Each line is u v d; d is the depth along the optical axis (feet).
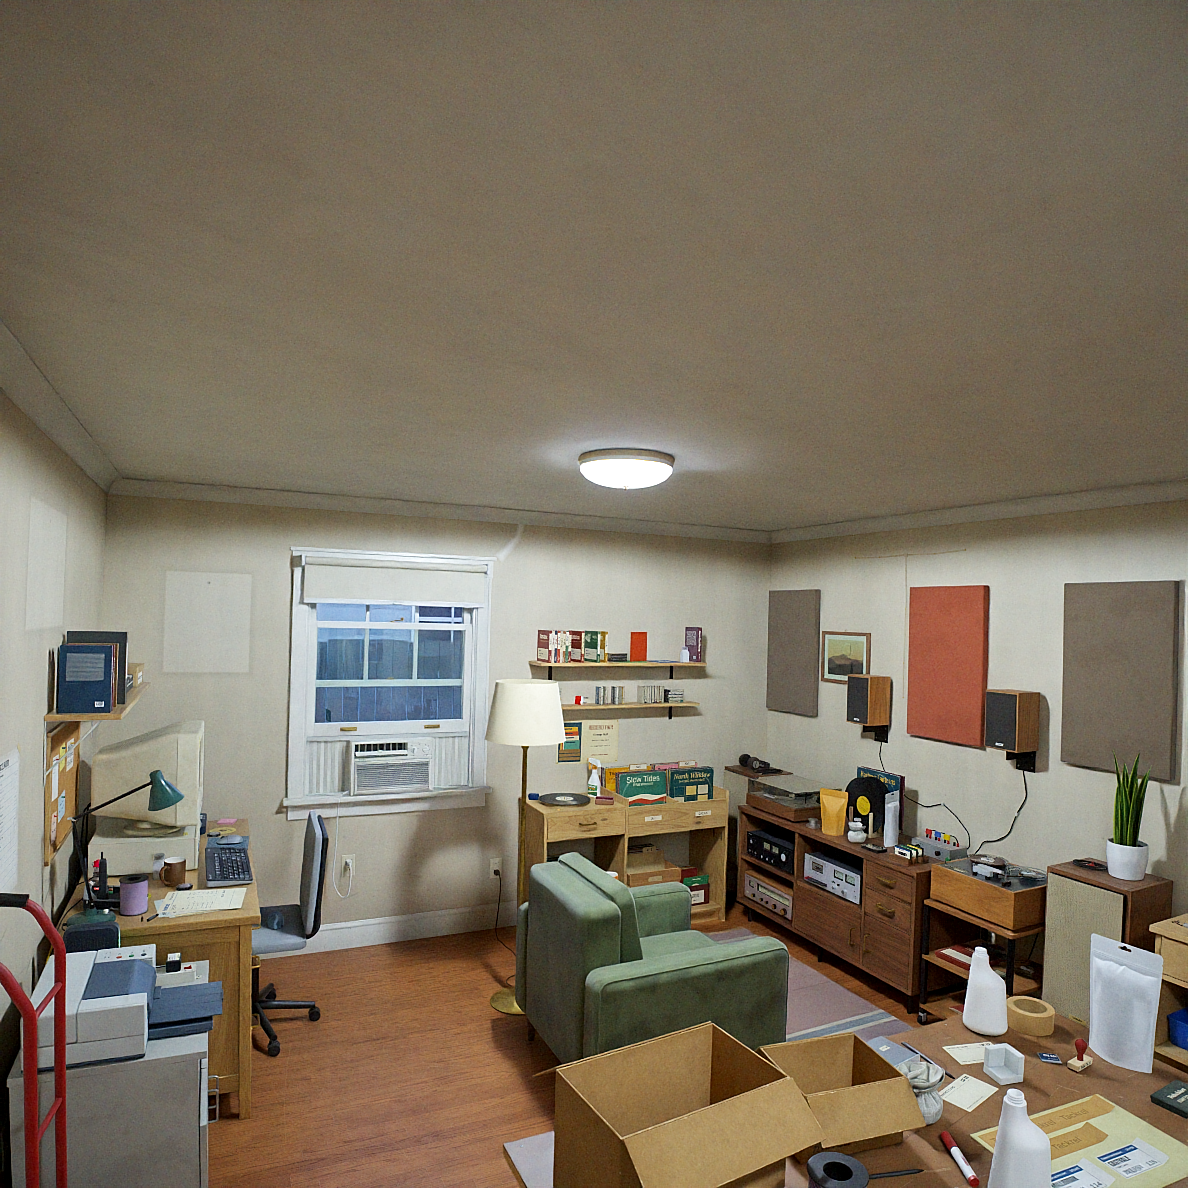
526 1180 4.362
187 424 8.548
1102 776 10.934
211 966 8.880
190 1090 6.830
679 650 16.909
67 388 7.125
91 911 8.498
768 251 4.175
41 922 5.926
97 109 3.004
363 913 14.063
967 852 12.932
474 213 3.854
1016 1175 4.076
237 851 11.070
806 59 2.680
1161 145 3.034
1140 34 2.441
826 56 2.660
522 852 12.200
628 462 9.350
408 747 14.239
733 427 8.142
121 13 2.485
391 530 14.348
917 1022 11.695
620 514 15.505
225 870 10.190
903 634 14.384
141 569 12.615
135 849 10.136
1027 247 3.983
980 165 3.272
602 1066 4.476
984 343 5.417
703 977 9.287
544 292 4.816
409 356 6.108
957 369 6.008
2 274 4.580
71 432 8.730
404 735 14.517
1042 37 2.496
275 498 13.453
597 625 16.092
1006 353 5.597
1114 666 10.703
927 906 11.635
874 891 12.524
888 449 8.930
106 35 2.587
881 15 2.451
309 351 6.022
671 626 16.830
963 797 13.058
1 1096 6.596
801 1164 4.537
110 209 3.815
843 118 3.005
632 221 3.899
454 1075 10.099
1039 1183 4.046
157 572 12.716
